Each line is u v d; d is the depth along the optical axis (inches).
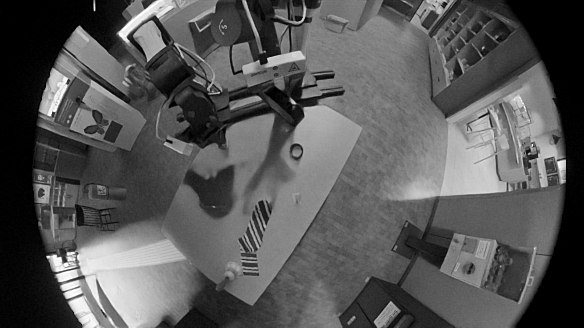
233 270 16.59
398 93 62.43
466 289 14.73
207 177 20.35
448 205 42.00
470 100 40.51
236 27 4.24
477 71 25.90
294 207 20.28
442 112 64.14
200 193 19.79
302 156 21.74
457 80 40.13
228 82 57.75
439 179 54.20
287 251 18.98
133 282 32.39
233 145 21.54
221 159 21.02
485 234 18.67
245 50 63.14
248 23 4.42
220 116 20.47
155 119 52.60
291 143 22.04
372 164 53.23
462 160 58.32
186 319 27.53
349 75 61.92
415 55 76.27
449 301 17.33
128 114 38.41
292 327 38.20
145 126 51.56
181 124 52.59
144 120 50.60
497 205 17.70
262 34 6.21
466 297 12.87
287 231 19.57
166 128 51.89
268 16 4.96
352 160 53.05
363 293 40.44
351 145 22.52
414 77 67.93
